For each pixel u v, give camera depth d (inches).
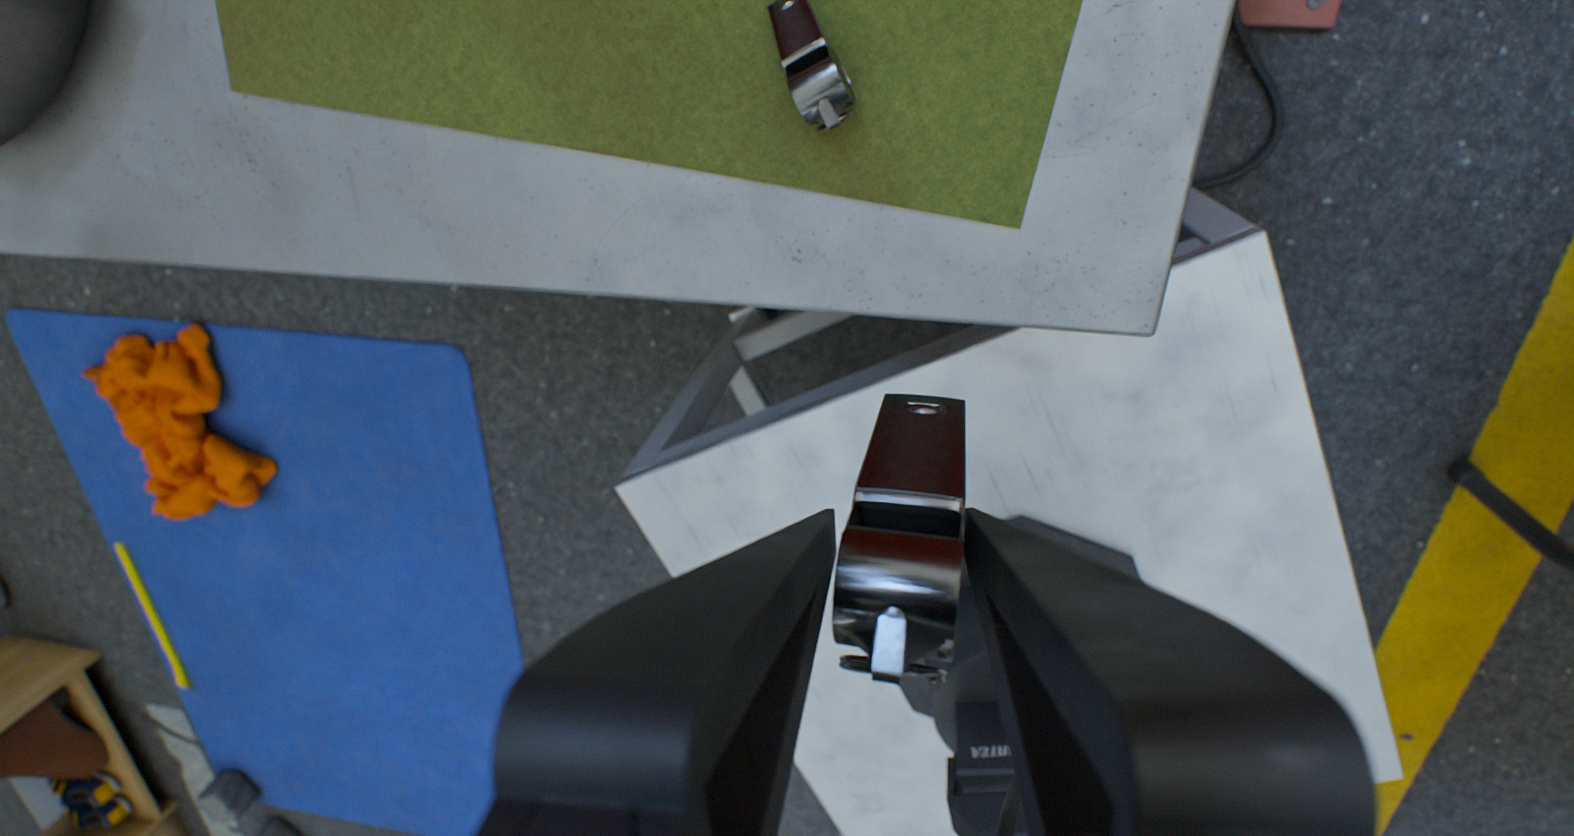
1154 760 2.53
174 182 15.63
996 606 4.59
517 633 54.57
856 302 14.34
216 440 49.53
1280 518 20.27
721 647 3.27
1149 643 3.11
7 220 16.76
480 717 59.33
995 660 4.72
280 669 61.01
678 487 23.09
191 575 57.77
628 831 2.70
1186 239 20.36
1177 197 12.61
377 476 50.12
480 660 56.38
